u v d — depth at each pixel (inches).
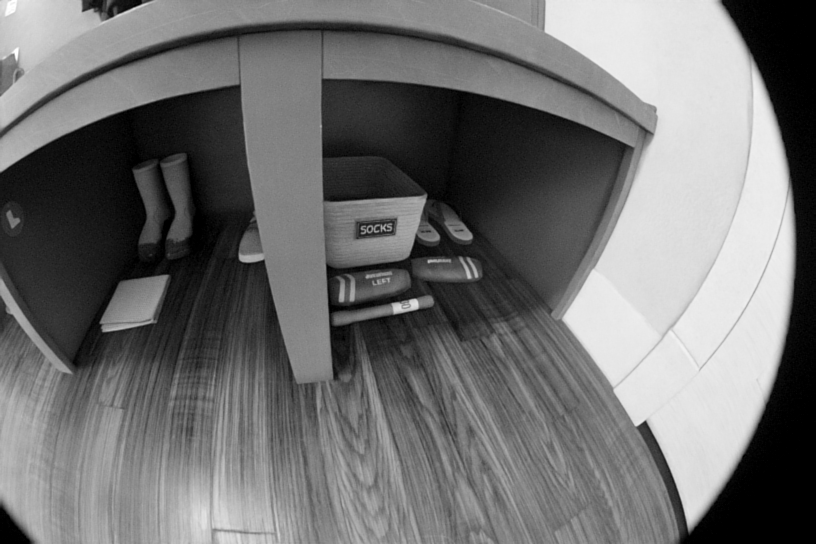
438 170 34.56
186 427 10.85
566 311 17.80
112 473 6.76
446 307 19.84
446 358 15.97
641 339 10.29
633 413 9.14
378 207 20.26
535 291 21.20
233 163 28.54
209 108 24.29
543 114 17.50
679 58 4.21
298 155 7.32
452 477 9.59
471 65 6.59
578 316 16.44
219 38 4.96
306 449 11.01
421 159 33.20
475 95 26.09
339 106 27.56
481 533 6.66
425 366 15.52
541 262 20.42
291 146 7.12
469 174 30.33
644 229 10.76
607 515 4.49
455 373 14.98
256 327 17.63
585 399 11.82
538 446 10.10
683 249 7.64
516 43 5.62
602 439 9.02
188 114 23.94
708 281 5.35
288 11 4.51
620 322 12.33
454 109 29.96
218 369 14.46
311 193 8.07
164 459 8.86
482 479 9.23
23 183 7.82
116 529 3.89
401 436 11.76
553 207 18.48
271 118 6.55
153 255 22.52
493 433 11.37
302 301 10.52
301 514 8.04
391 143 31.25
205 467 9.21
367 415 12.83
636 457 6.68
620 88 6.67
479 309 19.60
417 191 23.08
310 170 7.65
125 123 20.81
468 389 13.96
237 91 24.10
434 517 7.87
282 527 7.33
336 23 4.97
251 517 7.50
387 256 23.84
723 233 4.37
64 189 12.65
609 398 11.27
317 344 12.33
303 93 6.35
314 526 7.57
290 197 7.99
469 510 7.90
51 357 9.55
